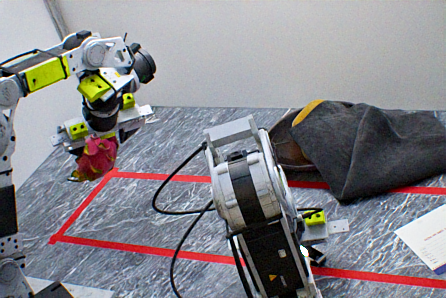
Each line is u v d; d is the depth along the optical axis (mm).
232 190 1109
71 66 1591
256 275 1220
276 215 1123
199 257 1715
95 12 2143
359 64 1884
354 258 1580
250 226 1121
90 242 1862
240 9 1940
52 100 2213
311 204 1741
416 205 1642
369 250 1584
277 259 1209
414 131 1792
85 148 1832
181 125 2132
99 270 1776
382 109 1859
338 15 1834
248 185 1107
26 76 1530
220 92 2115
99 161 1829
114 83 1661
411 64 1823
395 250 1563
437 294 1445
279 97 2041
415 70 1827
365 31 1827
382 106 1922
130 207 1921
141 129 2175
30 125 2154
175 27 2057
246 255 1197
